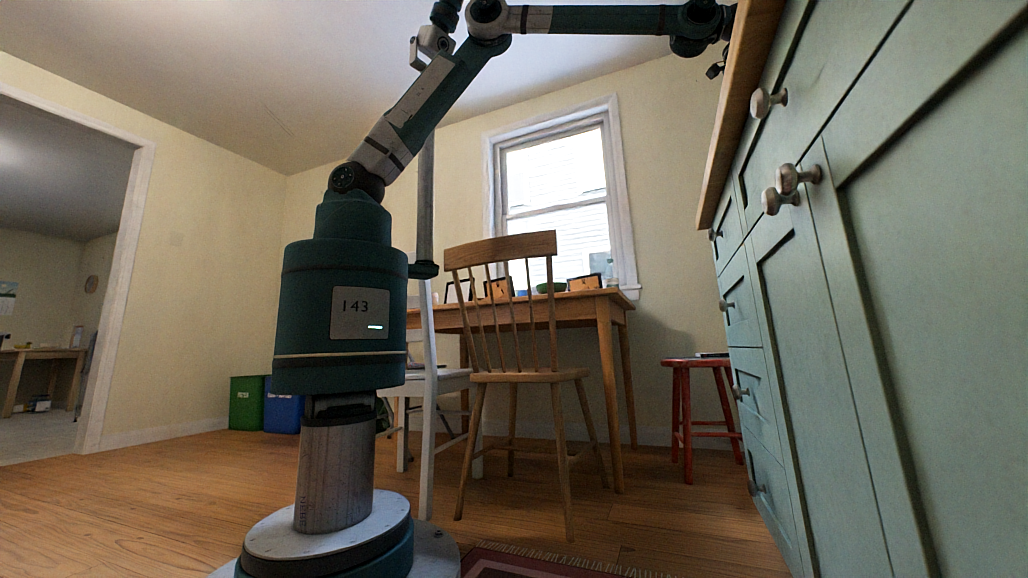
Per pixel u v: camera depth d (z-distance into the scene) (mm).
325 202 854
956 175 202
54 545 1061
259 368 3122
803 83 373
